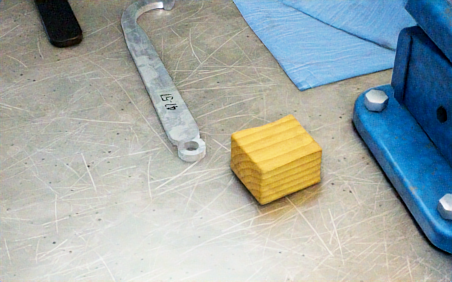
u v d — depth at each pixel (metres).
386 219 0.578
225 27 0.763
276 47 0.735
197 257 0.553
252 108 0.673
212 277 0.540
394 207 0.587
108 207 0.589
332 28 0.758
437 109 0.586
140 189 0.603
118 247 0.561
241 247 0.560
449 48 0.559
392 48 0.728
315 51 0.730
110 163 0.624
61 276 0.542
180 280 0.539
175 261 0.551
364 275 0.541
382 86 0.663
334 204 0.590
